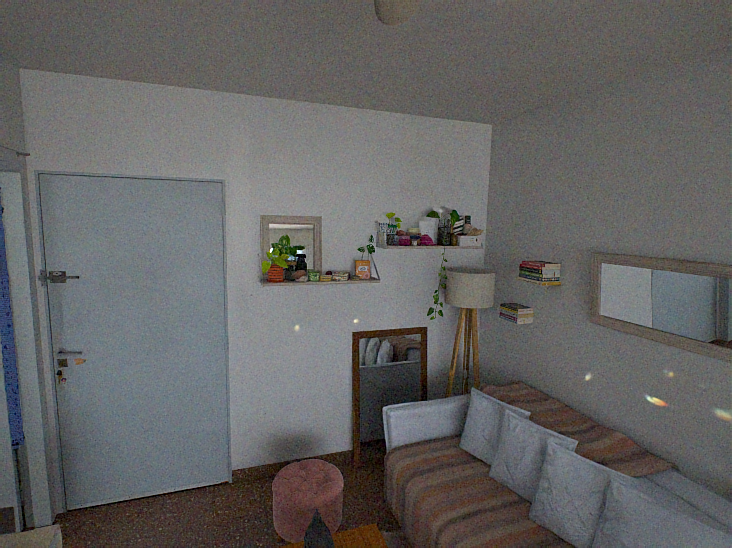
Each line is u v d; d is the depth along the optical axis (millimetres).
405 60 1883
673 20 1443
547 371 2603
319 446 2950
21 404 2220
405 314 3044
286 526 2051
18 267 2124
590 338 2290
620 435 1969
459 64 1913
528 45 1687
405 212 2934
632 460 1828
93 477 2465
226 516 2448
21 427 1958
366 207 2829
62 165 2208
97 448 2452
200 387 2610
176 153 2388
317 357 2854
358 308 2910
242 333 2657
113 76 2190
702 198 1734
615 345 2142
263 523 2400
